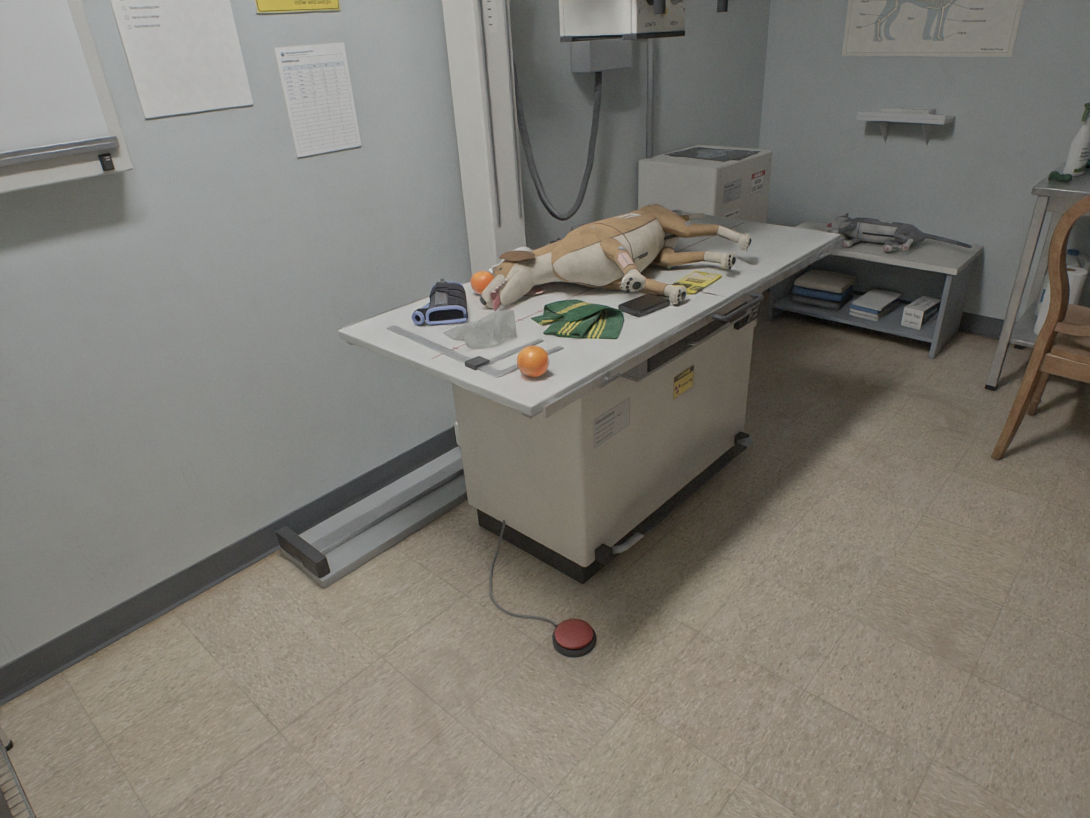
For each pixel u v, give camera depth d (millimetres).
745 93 3614
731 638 1871
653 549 2203
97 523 1842
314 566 2086
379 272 2274
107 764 1618
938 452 2597
